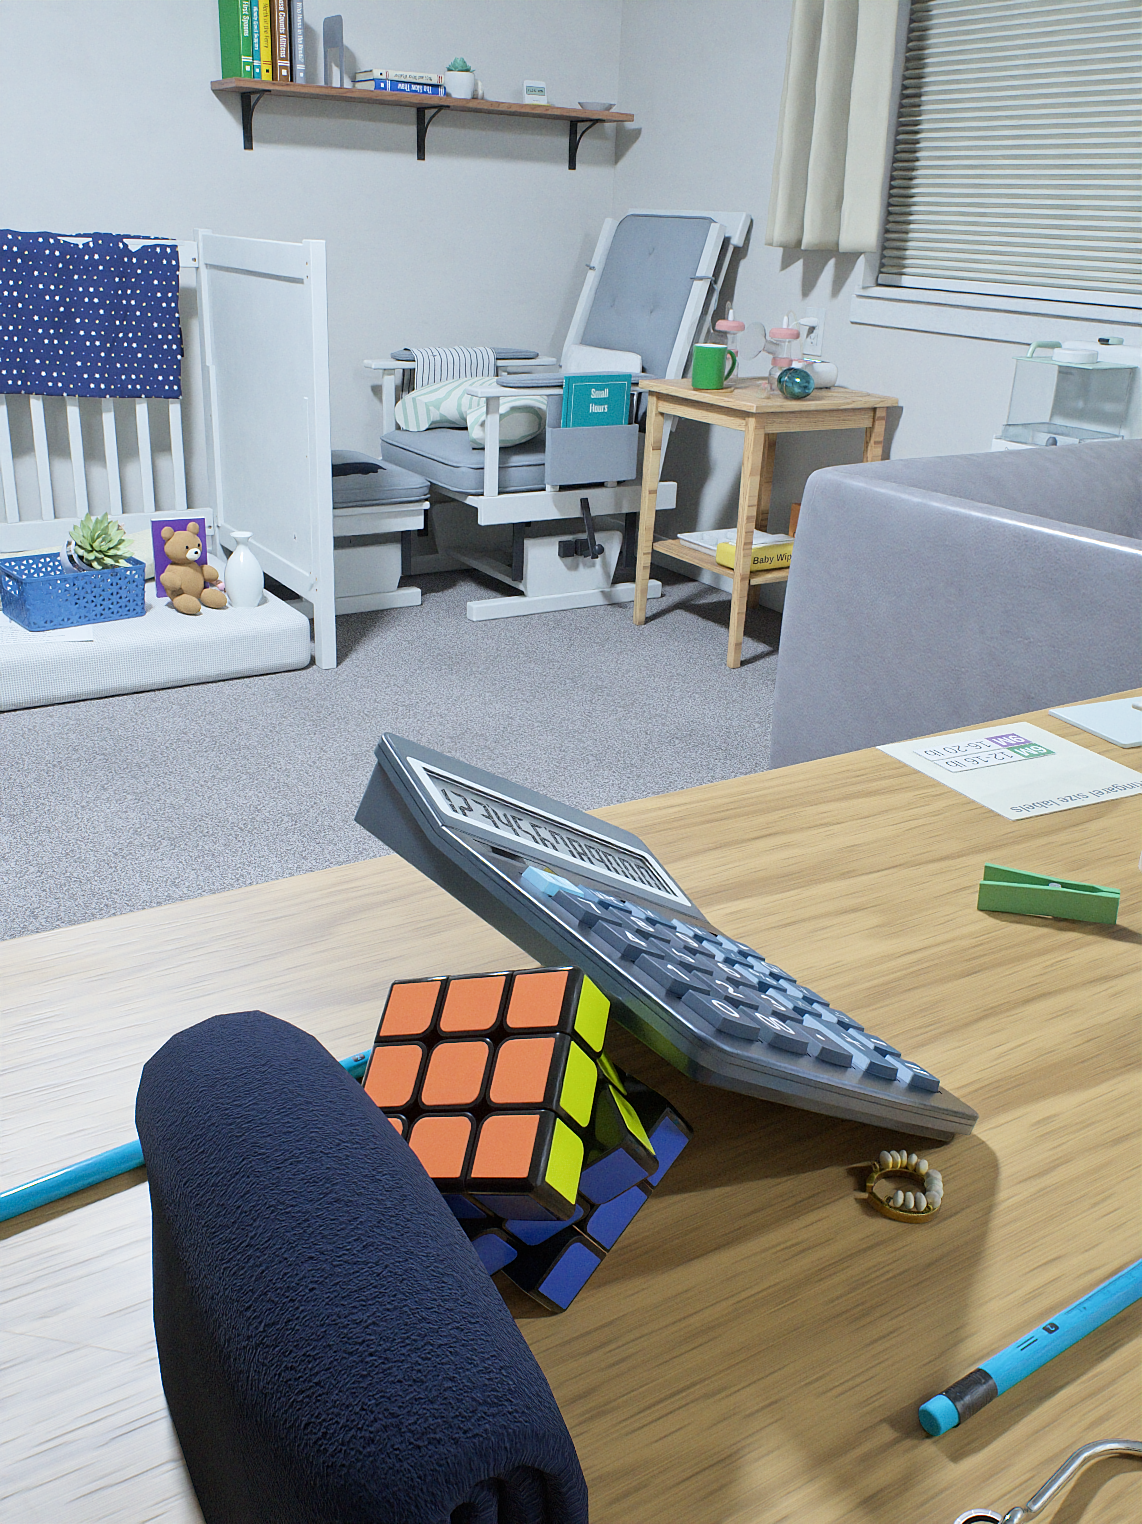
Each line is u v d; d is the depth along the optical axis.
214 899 0.521
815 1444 0.300
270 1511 0.207
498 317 3.986
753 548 3.214
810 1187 0.380
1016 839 0.604
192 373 3.569
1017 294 2.938
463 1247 0.221
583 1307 0.335
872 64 2.954
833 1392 0.313
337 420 3.828
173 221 3.417
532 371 4.106
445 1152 0.308
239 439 3.345
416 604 3.615
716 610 3.700
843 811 0.625
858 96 2.979
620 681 3.102
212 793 2.424
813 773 0.666
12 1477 0.284
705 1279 0.345
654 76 3.793
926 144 3.091
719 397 3.070
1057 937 0.521
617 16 3.866
